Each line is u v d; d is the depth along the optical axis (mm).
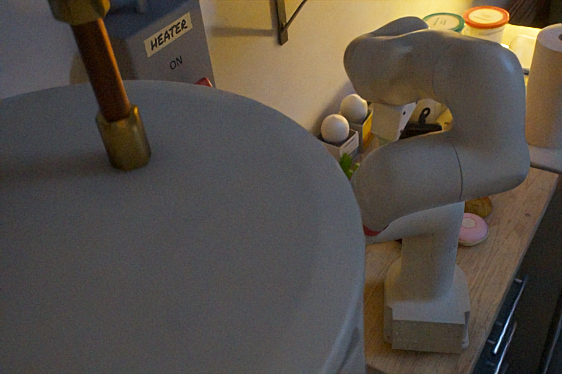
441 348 955
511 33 1756
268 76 1158
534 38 1705
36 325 388
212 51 993
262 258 417
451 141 638
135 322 383
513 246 1117
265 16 1093
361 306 439
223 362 358
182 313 386
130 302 396
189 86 610
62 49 749
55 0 410
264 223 443
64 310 395
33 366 366
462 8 2064
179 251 427
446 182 628
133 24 761
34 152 531
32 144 541
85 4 411
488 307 1020
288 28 1169
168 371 356
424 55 695
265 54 1127
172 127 546
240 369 354
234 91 1077
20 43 701
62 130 555
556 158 1326
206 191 475
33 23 707
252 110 564
